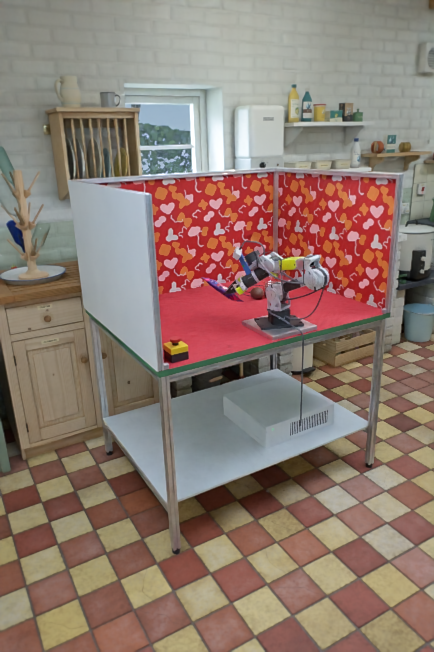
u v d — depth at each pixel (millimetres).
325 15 3414
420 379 3468
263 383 2712
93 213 2023
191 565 2003
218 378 3210
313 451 2707
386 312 2269
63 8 2647
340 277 2518
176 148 3425
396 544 2077
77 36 2717
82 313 2606
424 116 4120
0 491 2467
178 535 2035
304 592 1870
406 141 4102
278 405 2485
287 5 3261
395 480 2462
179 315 2315
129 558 2045
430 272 4150
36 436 2674
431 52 3875
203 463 2246
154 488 2106
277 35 3284
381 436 2824
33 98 2698
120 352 2778
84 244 2225
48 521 2262
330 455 2670
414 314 3997
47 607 1839
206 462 2252
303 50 3408
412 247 3846
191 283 2719
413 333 4071
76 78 2635
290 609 1805
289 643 1683
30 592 1903
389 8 3652
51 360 2598
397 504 2303
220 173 2602
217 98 3273
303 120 3429
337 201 2431
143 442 2415
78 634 1735
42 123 2757
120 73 2878
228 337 2042
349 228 2399
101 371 2556
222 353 1891
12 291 2444
